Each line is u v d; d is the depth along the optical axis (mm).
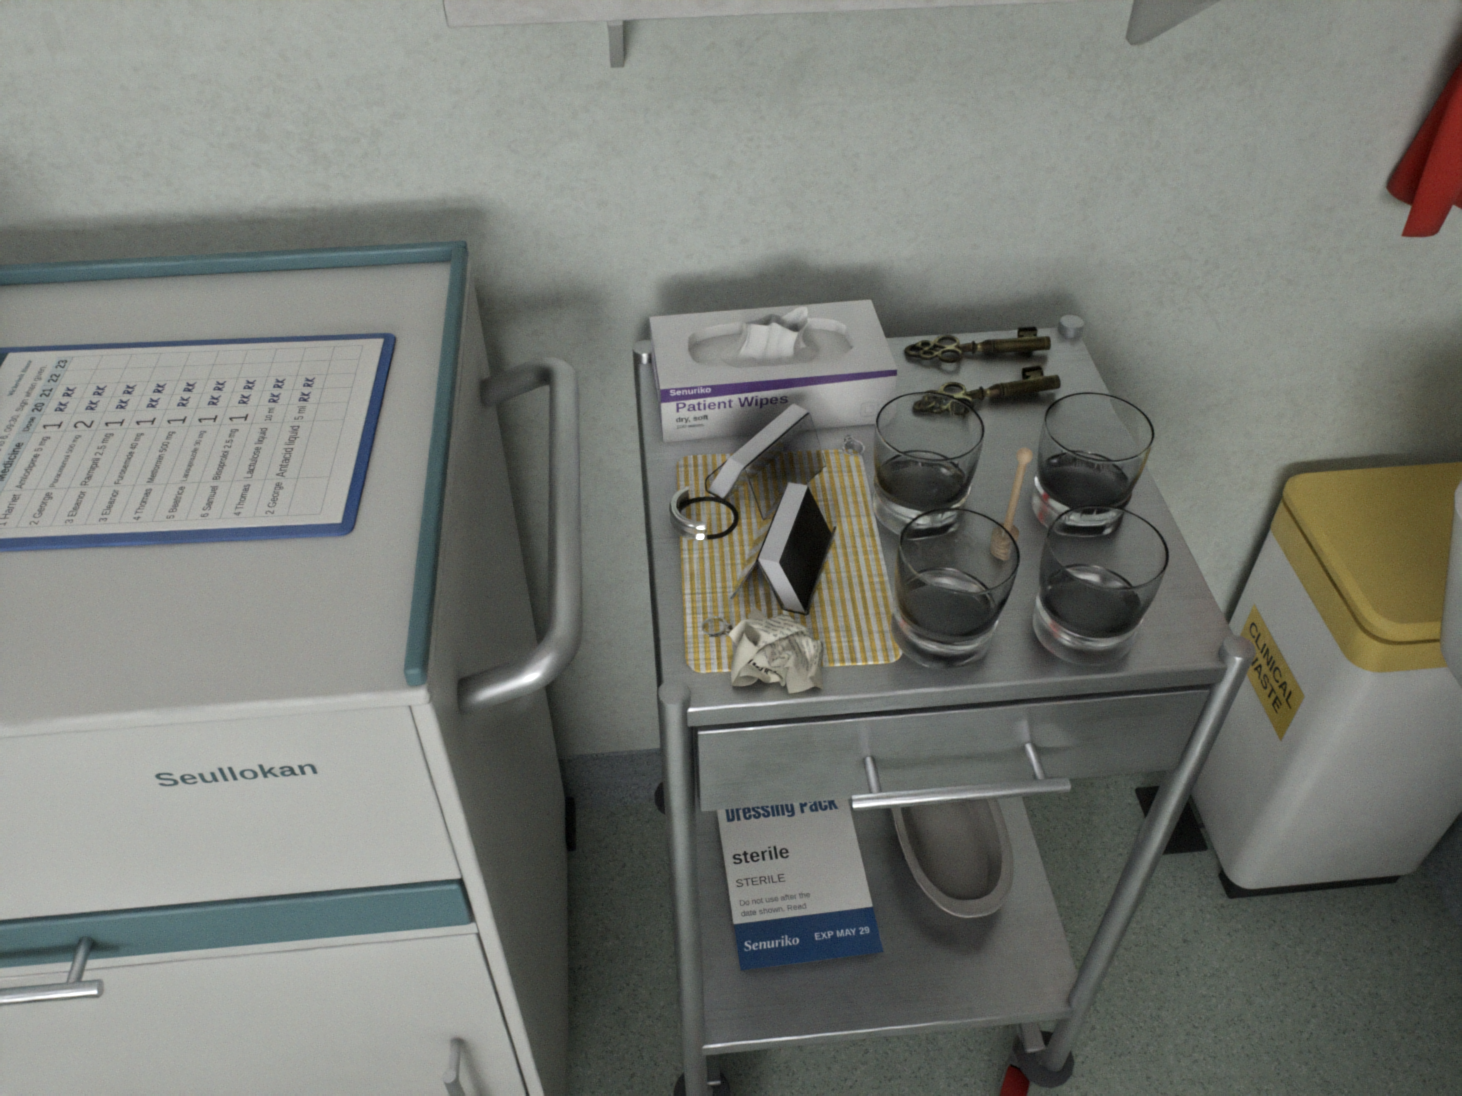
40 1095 1057
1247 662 910
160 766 753
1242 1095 1533
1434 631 1294
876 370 1077
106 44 1009
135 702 717
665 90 1085
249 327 985
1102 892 1731
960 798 924
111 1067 1033
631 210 1164
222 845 819
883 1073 1552
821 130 1126
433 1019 1031
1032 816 1820
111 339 973
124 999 953
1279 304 1322
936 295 1268
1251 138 1177
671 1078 1547
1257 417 1436
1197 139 1172
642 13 879
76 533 811
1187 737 975
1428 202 1142
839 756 945
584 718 1710
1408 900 1723
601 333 1259
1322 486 1445
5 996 843
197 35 1011
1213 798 1711
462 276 1013
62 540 808
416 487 849
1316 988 1632
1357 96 1157
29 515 823
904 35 1072
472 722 890
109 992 943
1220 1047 1576
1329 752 1449
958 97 1117
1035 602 962
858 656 920
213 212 1122
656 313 1249
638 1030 1591
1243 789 1620
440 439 863
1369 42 1120
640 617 1573
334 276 1038
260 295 1017
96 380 928
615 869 1757
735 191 1161
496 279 1202
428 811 816
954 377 1168
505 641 1122
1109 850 1779
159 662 738
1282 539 1473
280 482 847
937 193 1185
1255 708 1572
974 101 1122
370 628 757
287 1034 1023
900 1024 1323
